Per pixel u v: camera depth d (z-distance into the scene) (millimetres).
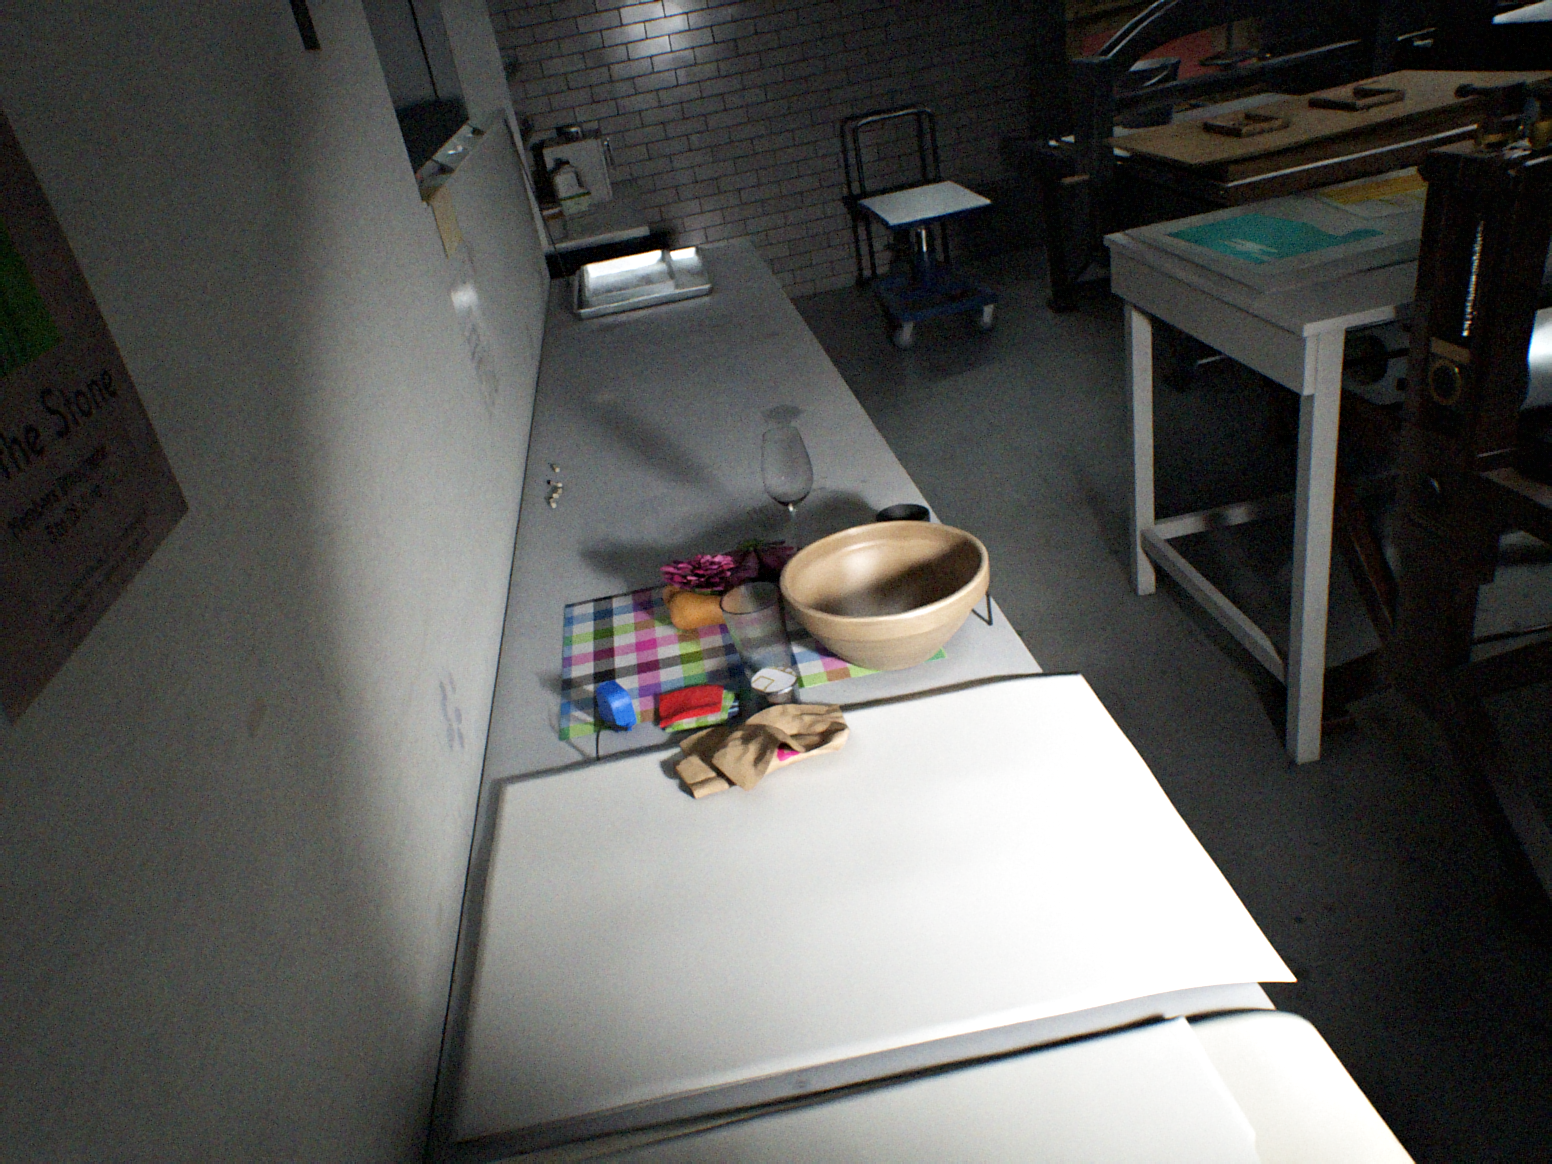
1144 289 2833
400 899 1123
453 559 1663
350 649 1130
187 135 1007
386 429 1449
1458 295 2014
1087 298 5998
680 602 1765
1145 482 3212
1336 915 2242
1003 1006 1060
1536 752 2544
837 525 2036
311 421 1164
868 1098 999
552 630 1877
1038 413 4742
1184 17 4688
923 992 1089
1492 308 1882
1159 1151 915
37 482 660
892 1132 967
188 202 973
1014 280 6544
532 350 3230
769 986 1127
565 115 6489
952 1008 1068
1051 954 1102
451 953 1252
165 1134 655
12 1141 543
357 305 1442
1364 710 2754
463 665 1585
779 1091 1035
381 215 1691
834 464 2285
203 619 828
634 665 1729
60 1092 577
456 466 1829
